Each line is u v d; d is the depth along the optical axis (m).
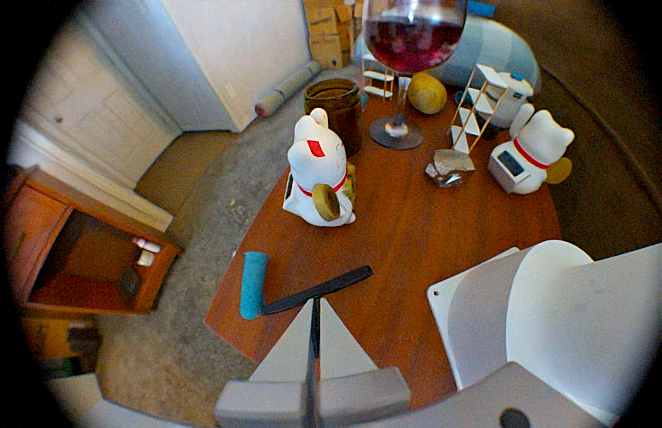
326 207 0.116
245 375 0.491
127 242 0.609
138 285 0.544
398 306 0.139
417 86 0.229
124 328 0.570
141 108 1.043
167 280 0.703
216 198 0.933
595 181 0.140
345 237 0.175
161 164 1.296
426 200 0.185
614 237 0.105
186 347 0.540
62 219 0.231
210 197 0.944
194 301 0.642
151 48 0.634
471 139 0.228
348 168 0.145
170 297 0.659
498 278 0.086
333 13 1.180
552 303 0.053
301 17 1.278
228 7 0.672
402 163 0.215
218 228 0.823
